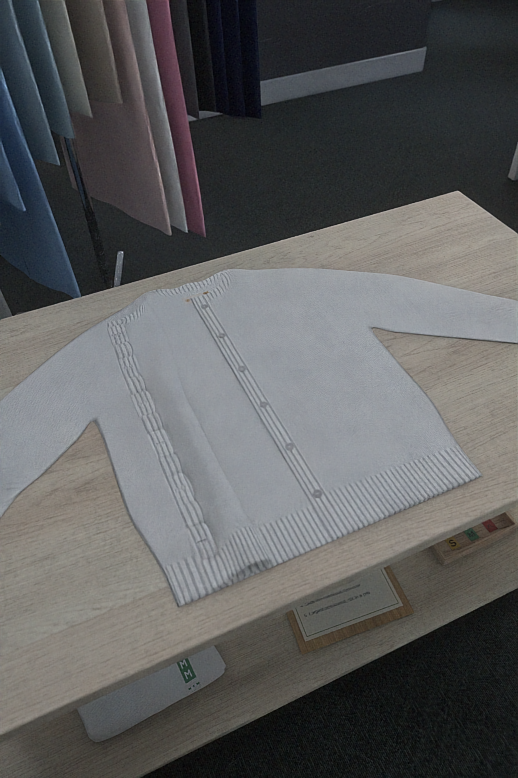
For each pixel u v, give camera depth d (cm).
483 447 83.6
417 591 124.5
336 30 340.4
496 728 126.1
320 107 345.8
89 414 89.8
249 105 199.9
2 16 128.7
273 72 341.6
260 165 300.1
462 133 316.8
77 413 89.8
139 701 105.9
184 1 158.9
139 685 107.7
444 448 83.2
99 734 103.4
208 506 75.9
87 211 190.6
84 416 89.4
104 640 67.1
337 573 71.6
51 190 289.9
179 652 66.0
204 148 315.0
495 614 142.5
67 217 272.3
